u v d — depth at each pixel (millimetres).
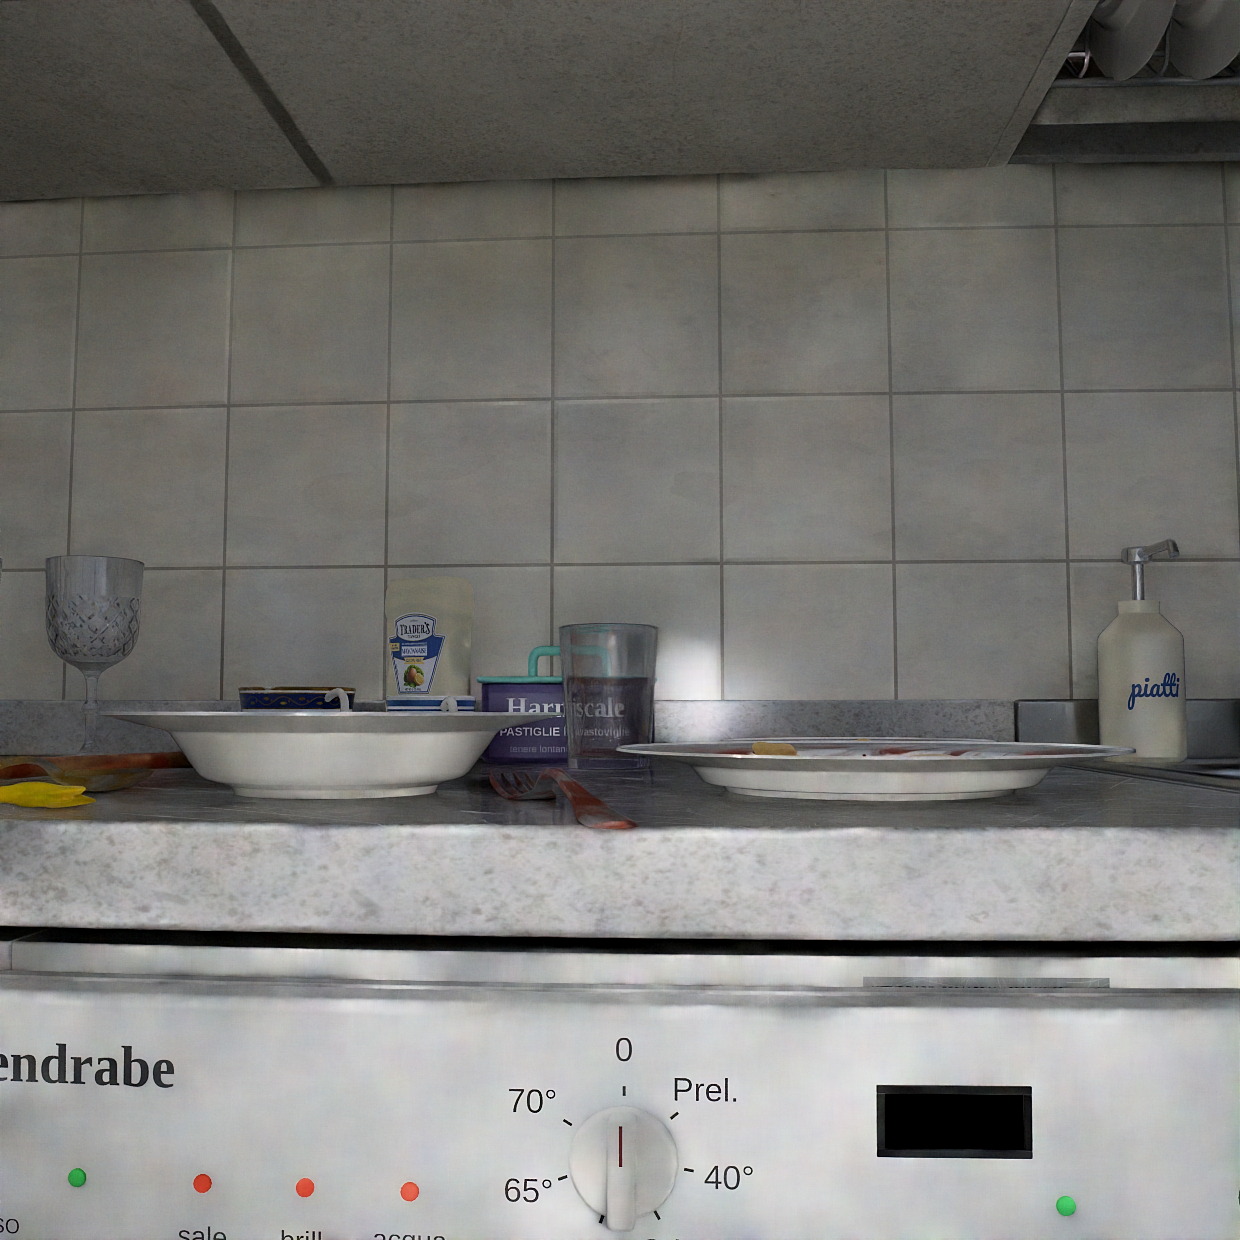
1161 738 917
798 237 1066
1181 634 937
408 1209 439
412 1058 443
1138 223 1047
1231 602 1018
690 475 1058
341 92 918
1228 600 1018
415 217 1092
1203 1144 422
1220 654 1016
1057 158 1026
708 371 1063
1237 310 1035
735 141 1001
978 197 1058
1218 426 1029
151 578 1084
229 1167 445
